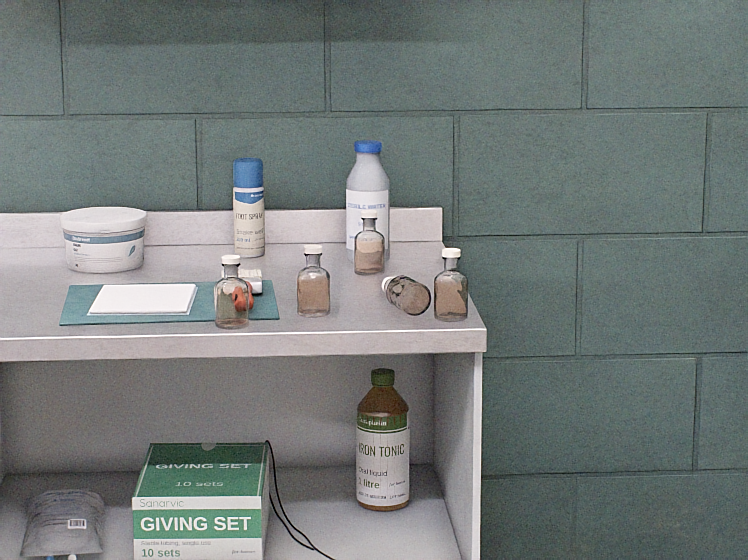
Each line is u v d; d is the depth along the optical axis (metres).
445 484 3.009
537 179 3.115
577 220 3.137
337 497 3.041
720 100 3.103
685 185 3.135
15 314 2.613
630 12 3.057
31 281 2.820
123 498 3.039
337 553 2.794
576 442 3.233
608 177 3.122
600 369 3.204
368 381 3.170
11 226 3.055
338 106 3.061
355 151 3.081
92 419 3.152
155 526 2.714
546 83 3.076
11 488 3.089
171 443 2.952
